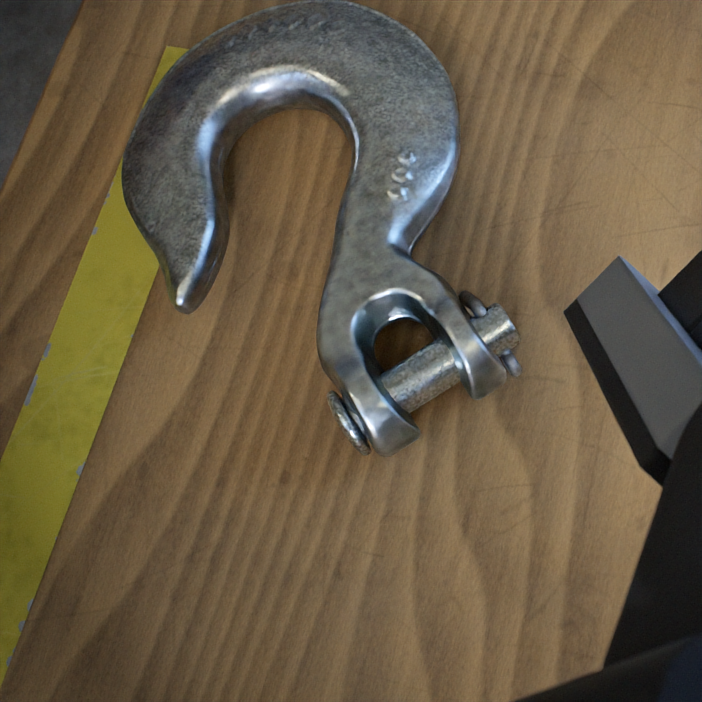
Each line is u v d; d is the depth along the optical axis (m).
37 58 1.404
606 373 0.093
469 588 0.284
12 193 0.334
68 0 1.429
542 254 0.312
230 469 0.300
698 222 0.311
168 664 0.285
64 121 0.341
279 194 0.326
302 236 0.321
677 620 0.062
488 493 0.292
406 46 0.324
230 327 0.314
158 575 0.292
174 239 0.307
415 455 0.297
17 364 0.316
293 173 0.328
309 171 0.327
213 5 0.350
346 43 0.321
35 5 1.431
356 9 0.332
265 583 0.289
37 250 0.327
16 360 0.316
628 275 0.105
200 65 0.325
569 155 0.322
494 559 0.286
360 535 0.291
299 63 0.319
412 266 0.295
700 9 0.334
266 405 0.305
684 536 0.067
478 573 0.285
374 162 0.305
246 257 0.320
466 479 0.294
